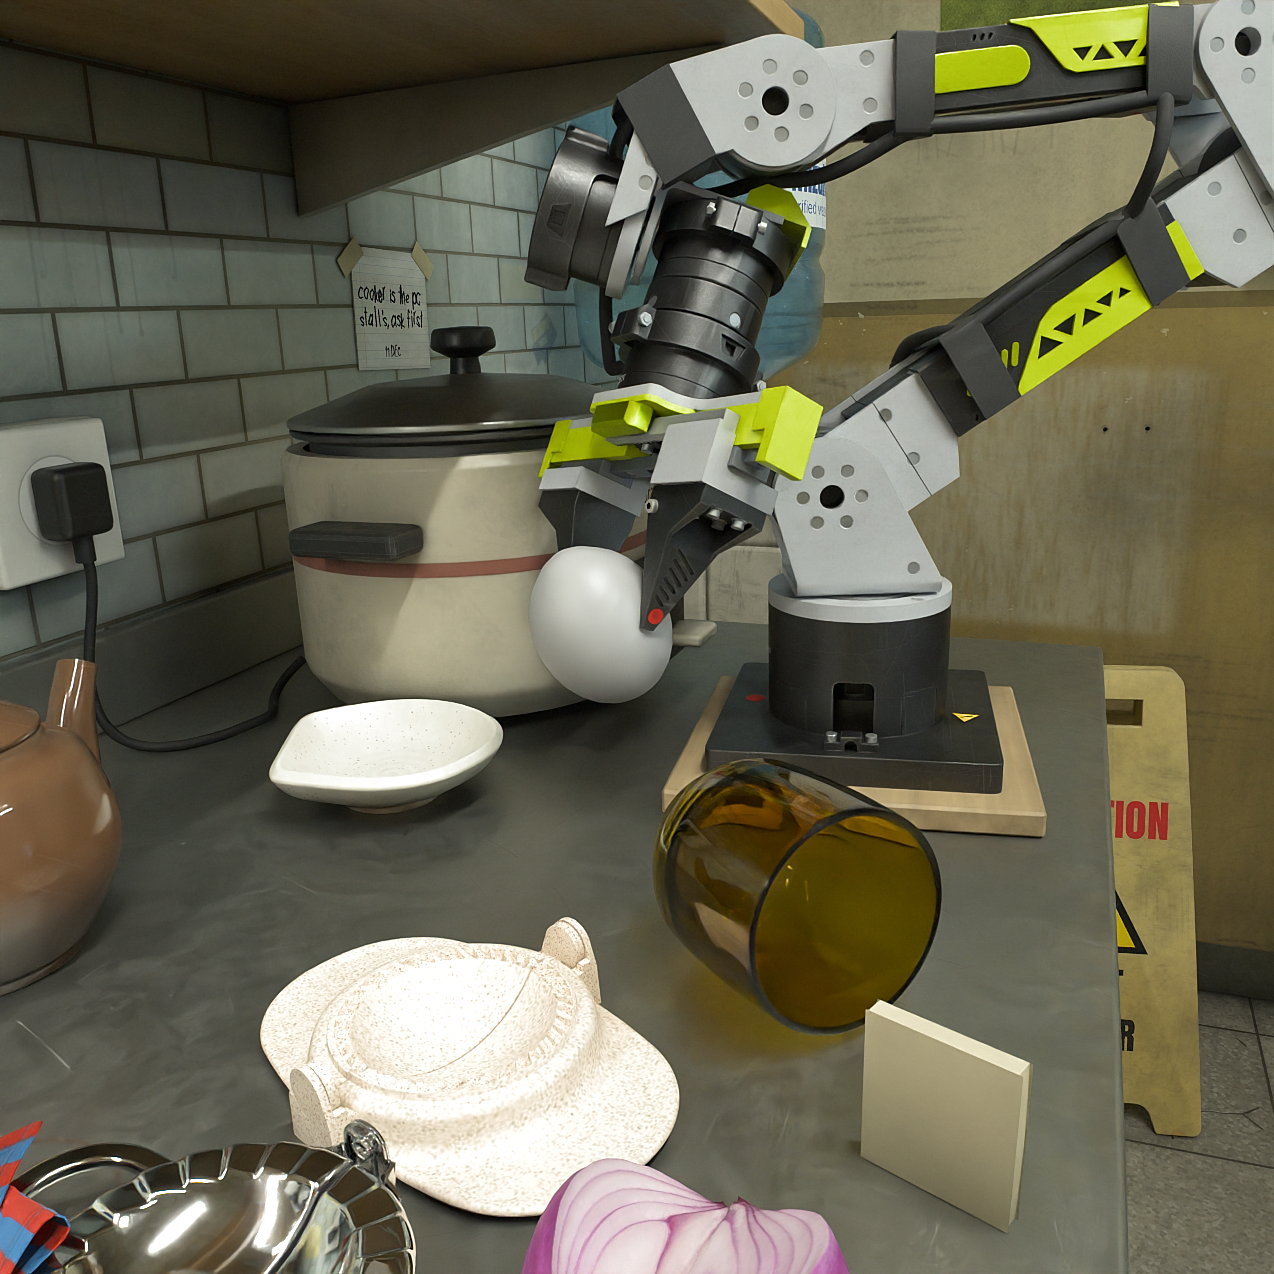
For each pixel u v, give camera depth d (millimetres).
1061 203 1508
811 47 459
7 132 584
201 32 589
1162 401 1530
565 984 362
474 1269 273
